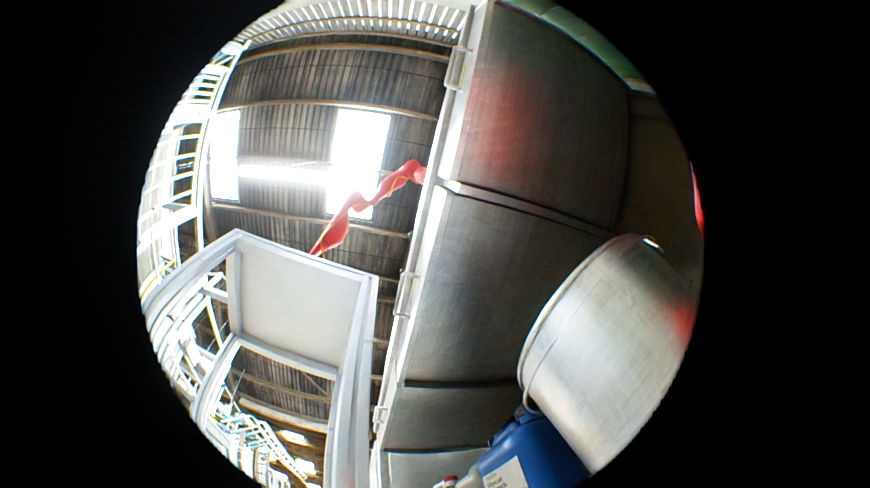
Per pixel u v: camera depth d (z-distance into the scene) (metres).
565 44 0.345
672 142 0.278
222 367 0.487
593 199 0.502
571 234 0.528
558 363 0.194
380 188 1.124
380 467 0.698
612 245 0.210
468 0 1.528
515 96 0.407
